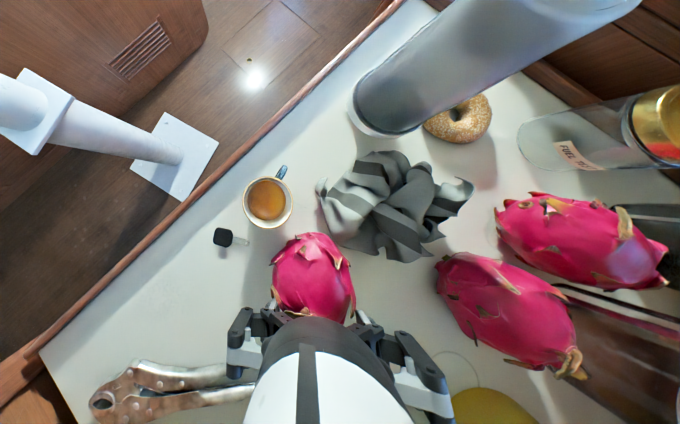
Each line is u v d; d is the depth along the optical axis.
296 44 1.284
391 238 0.258
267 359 0.109
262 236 0.307
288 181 0.317
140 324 0.300
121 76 1.052
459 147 0.306
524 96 0.311
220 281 0.301
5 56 0.675
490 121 0.286
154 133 1.246
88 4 0.731
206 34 1.279
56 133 0.451
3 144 0.957
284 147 0.326
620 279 0.200
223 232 0.307
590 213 0.214
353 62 0.340
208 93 1.275
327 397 0.070
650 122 0.198
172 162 1.105
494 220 0.287
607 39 0.260
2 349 1.122
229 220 0.314
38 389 0.301
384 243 0.284
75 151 1.280
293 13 1.321
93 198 1.222
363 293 0.285
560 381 0.253
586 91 0.285
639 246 0.196
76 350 0.301
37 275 1.173
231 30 1.335
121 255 1.155
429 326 0.273
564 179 0.289
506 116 0.308
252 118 1.227
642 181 0.281
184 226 0.318
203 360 0.286
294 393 0.074
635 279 0.198
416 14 0.345
